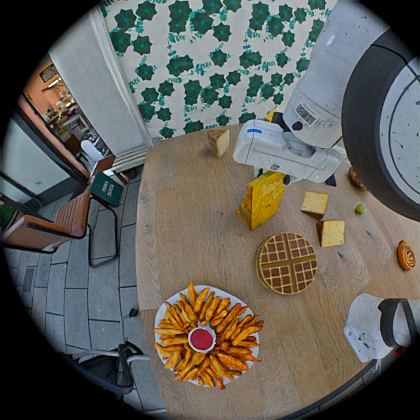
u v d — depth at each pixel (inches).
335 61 2.65
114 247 39.94
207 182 20.04
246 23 12.41
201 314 10.27
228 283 12.68
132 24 8.48
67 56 14.69
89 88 26.41
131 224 45.39
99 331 22.72
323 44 2.62
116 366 10.69
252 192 10.27
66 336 17.68
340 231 14.05
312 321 9.73
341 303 10.23
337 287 11.32
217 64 17.73
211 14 10.53
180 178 20.67
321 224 14.55
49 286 26.33
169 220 16.77
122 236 42.50
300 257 12.43
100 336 21.83
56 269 31.30
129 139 49.71
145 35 10.53
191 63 16.50
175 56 14.77
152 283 12.42
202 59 16.41
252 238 15.33
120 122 42.01
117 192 51.09
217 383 6.14
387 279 10.36
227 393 5.94
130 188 55.18
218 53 16.12
